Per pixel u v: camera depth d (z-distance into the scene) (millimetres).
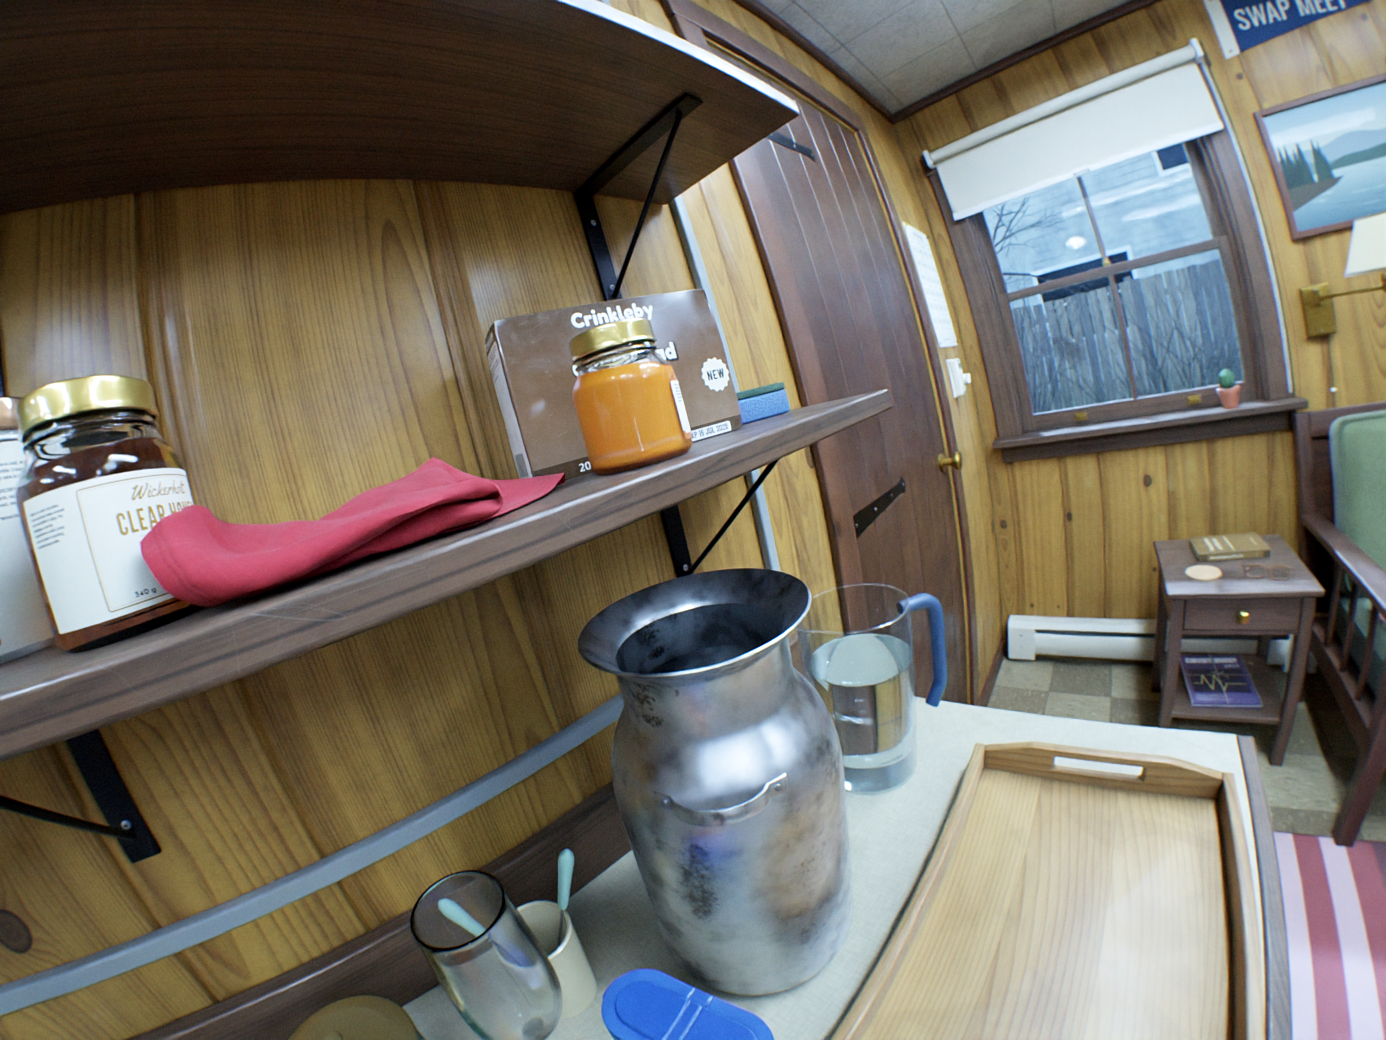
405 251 382
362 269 359
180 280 276
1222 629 710
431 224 398
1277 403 718
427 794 347
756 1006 238
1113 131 907
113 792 212
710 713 247
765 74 856
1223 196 734
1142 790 245
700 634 358
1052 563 1447
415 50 240
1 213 189
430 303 393
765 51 843
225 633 124
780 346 706
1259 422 792
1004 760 348
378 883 312
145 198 258
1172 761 228
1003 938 207
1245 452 847
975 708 458
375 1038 193
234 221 299
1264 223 656
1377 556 430
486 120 333
